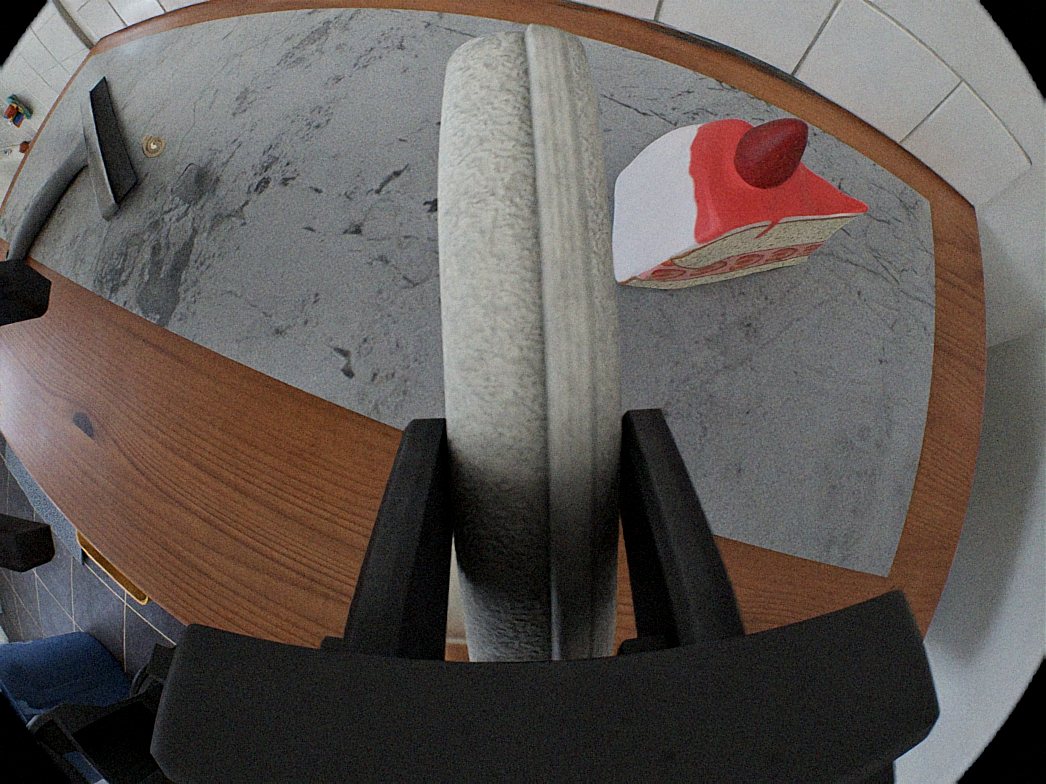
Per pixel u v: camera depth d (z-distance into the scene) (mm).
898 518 197
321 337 220
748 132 144
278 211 232
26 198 257
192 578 205
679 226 174
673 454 87
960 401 206
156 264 231
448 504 101
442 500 95
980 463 358
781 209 154
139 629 1004
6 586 1005
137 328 227
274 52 253
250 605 203
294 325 222
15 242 221
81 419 220
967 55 112
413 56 245
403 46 247
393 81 242
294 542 208
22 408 224
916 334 212
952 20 95
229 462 214
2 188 912
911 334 212
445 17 250
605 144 231
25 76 292
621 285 220
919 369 209
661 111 234
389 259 225
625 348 215
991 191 193
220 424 217
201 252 230
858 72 197
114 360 225
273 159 237
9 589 1004
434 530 85
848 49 185
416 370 217
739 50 237
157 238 234
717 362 213
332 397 216
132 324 228
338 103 241
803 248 194
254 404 218
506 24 248
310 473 212
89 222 241
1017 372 313
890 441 204
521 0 253
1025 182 153
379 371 217
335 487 211
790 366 212
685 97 236
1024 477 263
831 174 227
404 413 214
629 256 198
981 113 141
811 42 199
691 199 167
